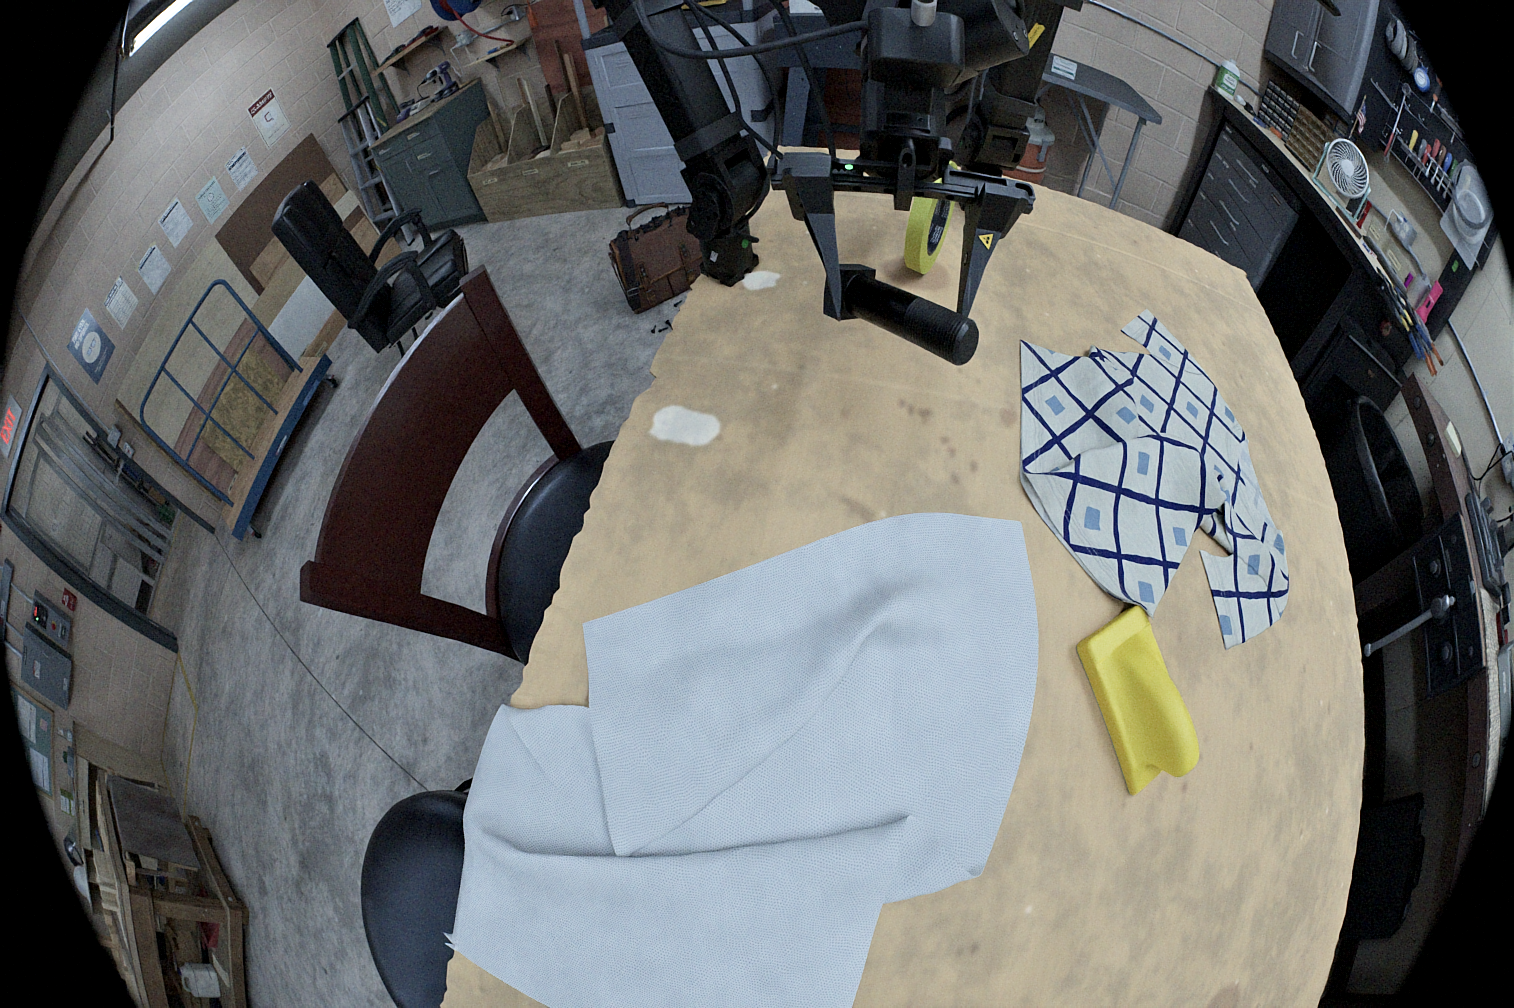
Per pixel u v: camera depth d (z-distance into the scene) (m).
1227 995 0.117
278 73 1.248
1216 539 0.307
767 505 0.379
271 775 1.067
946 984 0.205
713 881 0.245
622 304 1.955
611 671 0.326
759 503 0.380
